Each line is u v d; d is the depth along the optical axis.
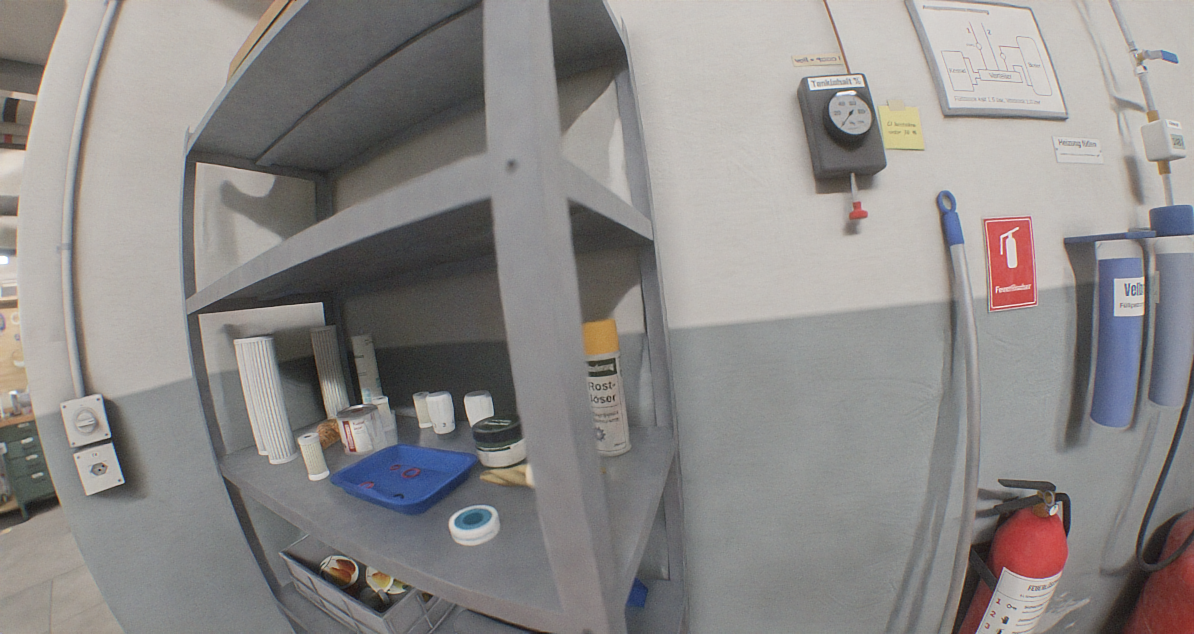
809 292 0.526
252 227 0.683
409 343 0.776
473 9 0.397
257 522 0.591
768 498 0.573
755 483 0.578
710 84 0.535
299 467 0.486
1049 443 0.394
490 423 0.524
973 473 0.377
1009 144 0.385
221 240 0.601
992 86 0.371
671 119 0.560
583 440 0.217
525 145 0.196
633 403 0.629
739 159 0.536
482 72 0.571
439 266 0.706
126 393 0.365
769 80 0.506
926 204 0.453
